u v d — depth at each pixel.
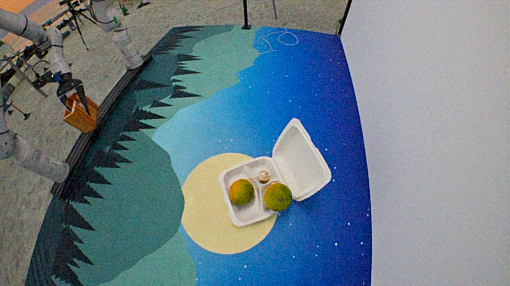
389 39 0.462
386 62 0.486
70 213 0.479
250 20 2.737
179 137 0.635
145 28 2.903
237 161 0.581
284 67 0.829
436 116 0.282
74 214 0.478
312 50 0.912
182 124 0.665
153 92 0.769
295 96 0.726
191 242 0.457
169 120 0.678
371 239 0.444
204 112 0.692
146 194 0.526
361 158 0.576
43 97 2.096
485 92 0.166
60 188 0.498
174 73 0.835
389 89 0.469
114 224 0.473
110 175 0.559
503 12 0.104
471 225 0.169
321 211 0.494
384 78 0.499
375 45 0.558
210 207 0.507
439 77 0.271
